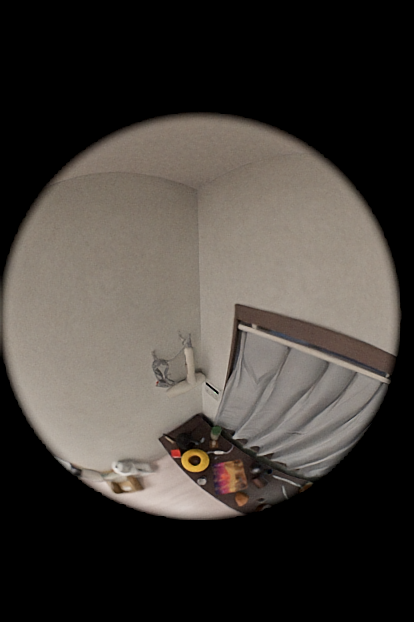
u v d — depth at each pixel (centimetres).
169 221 31.0
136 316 33.5
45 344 12.0
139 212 23.5
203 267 43.2
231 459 37.1
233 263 32.8
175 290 40.7
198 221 37.8
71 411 15.8
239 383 42.3
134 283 30.5
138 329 34.8
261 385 37.2
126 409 35.3
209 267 40.8
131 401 36.8
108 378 29.3
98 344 26.1
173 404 55.5
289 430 25.4
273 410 33.2
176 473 48.6
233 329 38.2
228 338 42.2
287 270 21.3
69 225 10.6
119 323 30.1
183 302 44.4
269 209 18.2
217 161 14.2
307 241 14.9
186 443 44.7
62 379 15.9
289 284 21.9
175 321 44.0
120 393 33.0
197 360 58.8
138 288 31.8
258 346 34.8
